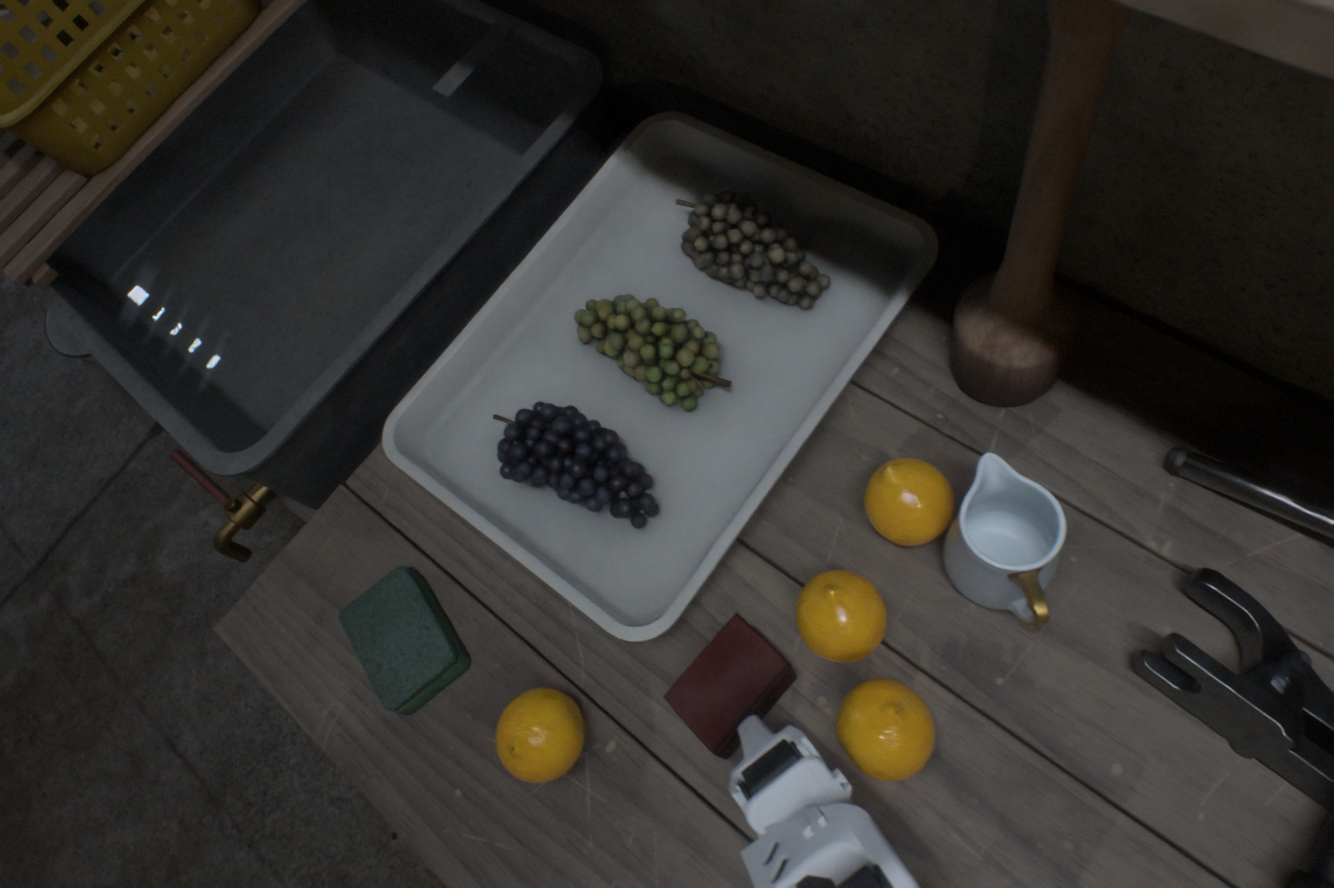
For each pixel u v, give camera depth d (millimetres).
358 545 760
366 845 1443
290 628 741
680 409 743
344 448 829
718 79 828
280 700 716
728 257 743
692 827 611
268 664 731
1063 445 665
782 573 671
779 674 591
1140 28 504
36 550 1841
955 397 699
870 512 628
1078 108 435
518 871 623
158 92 904
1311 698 533
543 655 687
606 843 619
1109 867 548
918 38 626
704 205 757
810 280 758
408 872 1411
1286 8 198
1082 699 592
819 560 668
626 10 837
